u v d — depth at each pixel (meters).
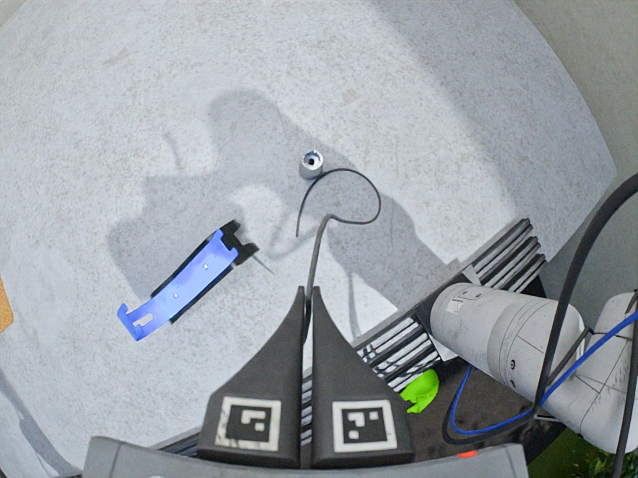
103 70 0.406
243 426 0.084
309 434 0.392
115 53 0.408
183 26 0.415
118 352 0.399
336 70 0.426
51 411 0.384
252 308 0.412
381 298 0.421
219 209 0.413
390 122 0.428
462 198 0.431
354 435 0.082
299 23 0.425
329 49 0.427
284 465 0.080
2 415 0.368
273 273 0.415
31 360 0.385
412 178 0.428
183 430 0.401
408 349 0.401
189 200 0.411
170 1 0.415
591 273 0.924
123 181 0.406
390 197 0.425
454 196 0.431
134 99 0.409
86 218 0.401
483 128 0.437
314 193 0.420
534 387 0.170
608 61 0.442
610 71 0.456
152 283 0.405
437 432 1.270
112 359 0.398
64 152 0.400
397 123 0.429
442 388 1.275
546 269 1.236
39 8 0.395
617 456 0.063
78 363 0.393
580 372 0.140
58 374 0.389
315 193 0.420
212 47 0.417
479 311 0.293
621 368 0.102
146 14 0.412
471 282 0.402
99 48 0.406
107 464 0.058
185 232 0.410
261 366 0.108
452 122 0.434
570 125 0.451
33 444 0.373
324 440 0.082
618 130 0.541
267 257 0.415
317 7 0.428
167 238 0.408
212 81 0.416
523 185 0.439
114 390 0.396
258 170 0.417
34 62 0.396
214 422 0.085
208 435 0.080
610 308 0.137
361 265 0.421
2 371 0.376
